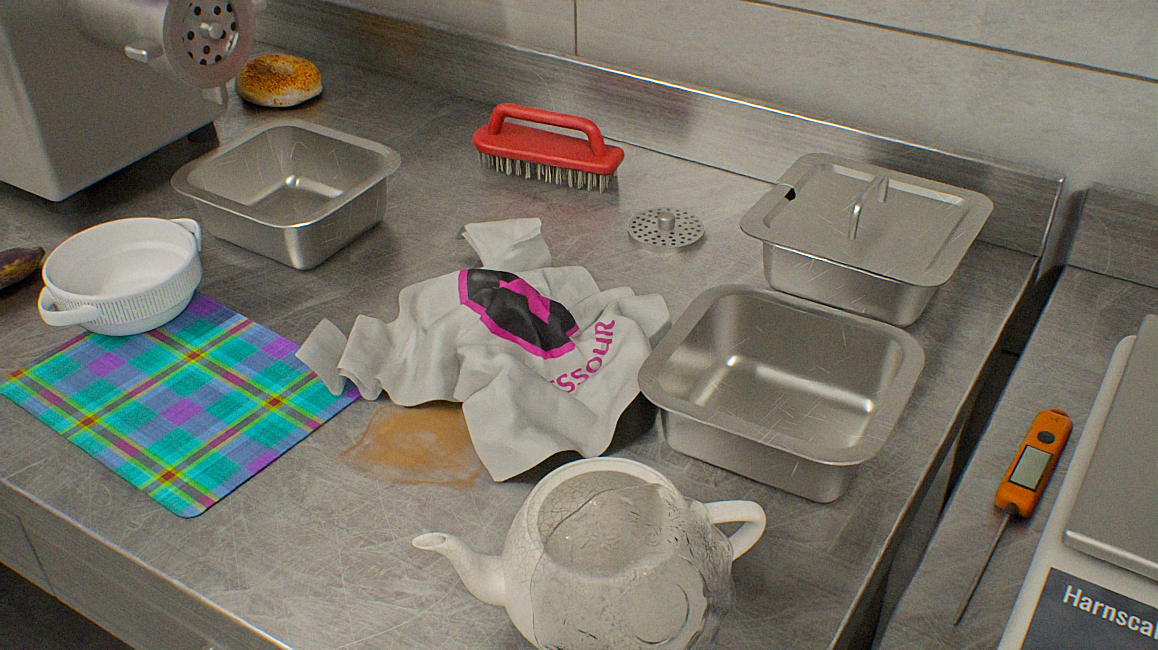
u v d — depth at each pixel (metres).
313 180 1.105
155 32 0.933
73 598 0.915
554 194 1.098
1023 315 1.062
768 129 1.075
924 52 0.978
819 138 1.050
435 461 0.800
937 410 0.834
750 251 1.010
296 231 0.958
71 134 1.042
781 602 0.694
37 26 0.979
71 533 0.770
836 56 1.025
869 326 0.811
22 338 0.926
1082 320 0.919
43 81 1.001
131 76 1.079
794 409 0.836
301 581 0.714
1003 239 1.003
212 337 0.919
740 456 0.759
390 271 0.995
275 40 1.395
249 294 0.970
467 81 1.255
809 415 0.831
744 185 1.105
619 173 1.129
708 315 0.838
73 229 1.062
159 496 0.774
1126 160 0.933
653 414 0.836
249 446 0.813
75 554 0.852
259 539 0.743
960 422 0.857
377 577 0.716
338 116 1.243
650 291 0.963
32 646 1.464
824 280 0.914
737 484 0.776
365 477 0.788
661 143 1.154
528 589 0.631
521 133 1.129
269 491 0.779
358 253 1.019
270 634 0.681
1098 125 0.930
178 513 0.761
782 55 1.054
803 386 0.852
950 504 0.758
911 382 0.760
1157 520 0.605
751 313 0.852
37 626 1.490
